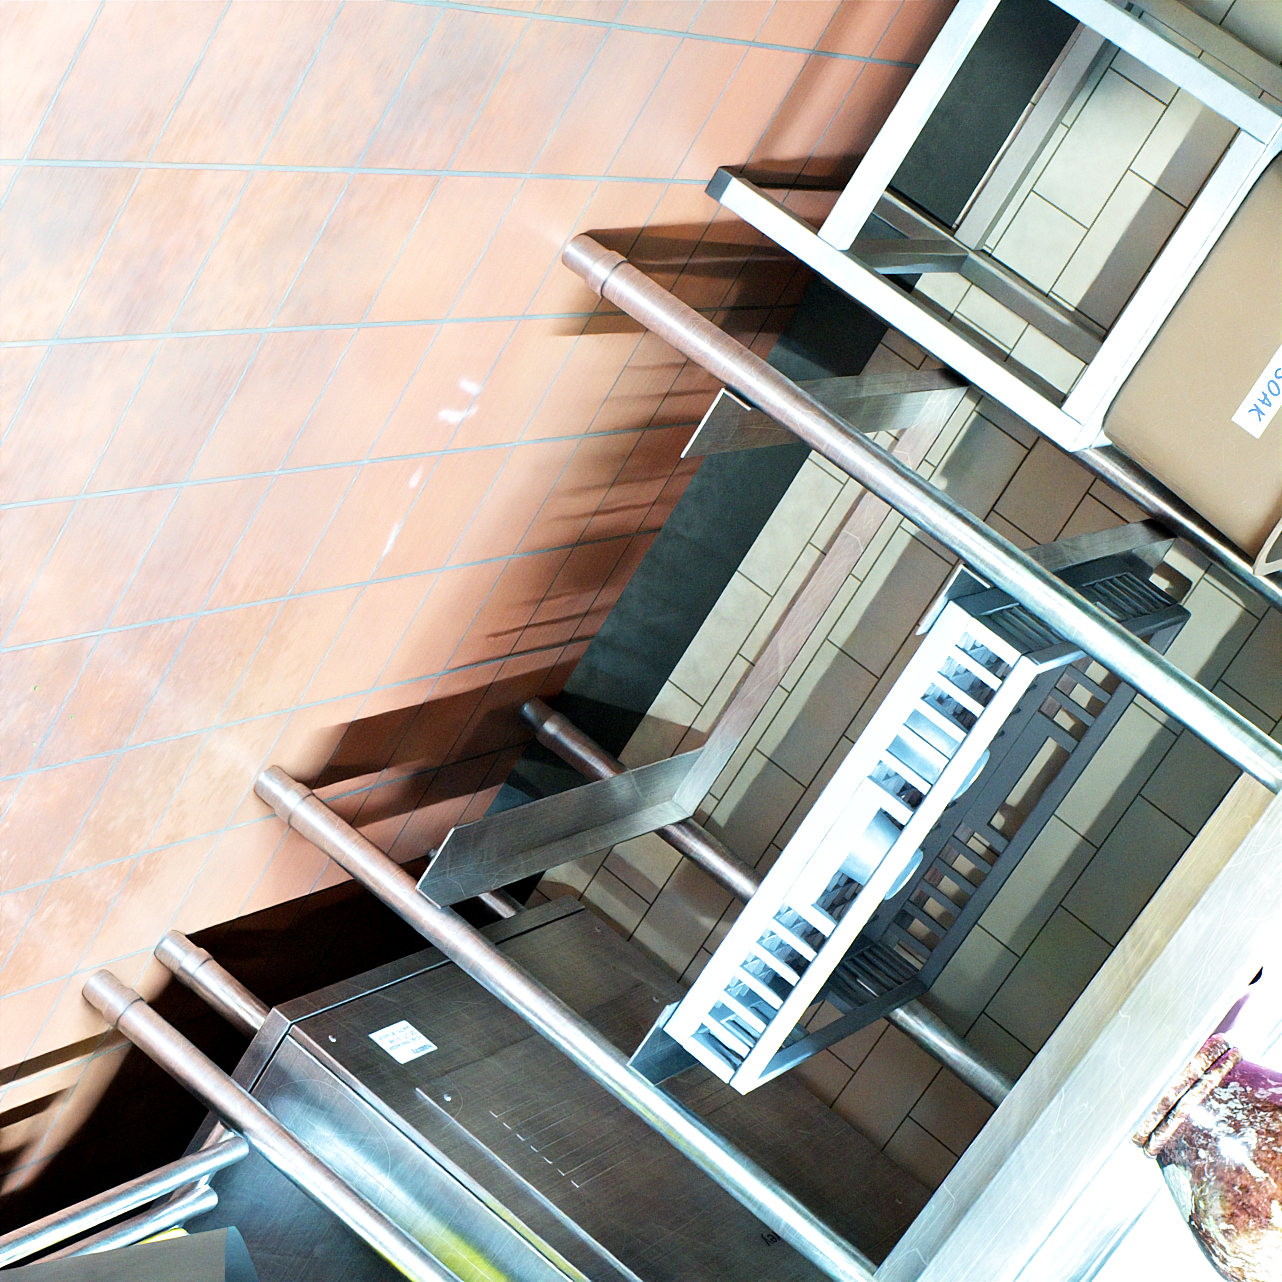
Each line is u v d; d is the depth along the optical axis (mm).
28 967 3138
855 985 3374
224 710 3088
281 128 2440
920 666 2890
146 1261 52
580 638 3726
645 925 3790
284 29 2346
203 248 2473
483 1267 3173
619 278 2953
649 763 3752
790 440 3155
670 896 3766
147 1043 3243
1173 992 2744
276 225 2535
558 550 3484
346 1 2386
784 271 3449
